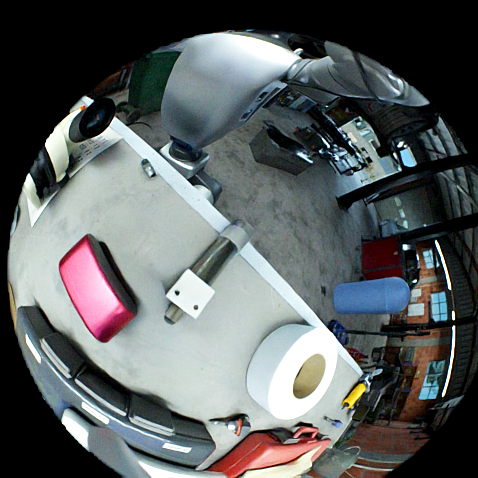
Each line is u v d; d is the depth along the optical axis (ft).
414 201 14.261
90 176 0.302
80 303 0.224
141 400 0.309
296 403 0.514
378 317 11.333
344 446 1.841
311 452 0.488
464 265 6.319
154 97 1.847
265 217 4.751
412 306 14.069
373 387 1.277
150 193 0.483
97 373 0.258
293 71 0.211
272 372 0.489
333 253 6.869
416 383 6.636
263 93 0.448
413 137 2.092
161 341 0.446
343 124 12.696
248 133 5.168
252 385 0.544
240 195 4.352
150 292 0.457
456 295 7.017
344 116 11.747
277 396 0.465
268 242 4.652
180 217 0.550
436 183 8.434
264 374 0.512
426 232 5.489
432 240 5.314
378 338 11.377
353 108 5.343
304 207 6.114
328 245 6.700
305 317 0.850
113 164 0.369
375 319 10.575
